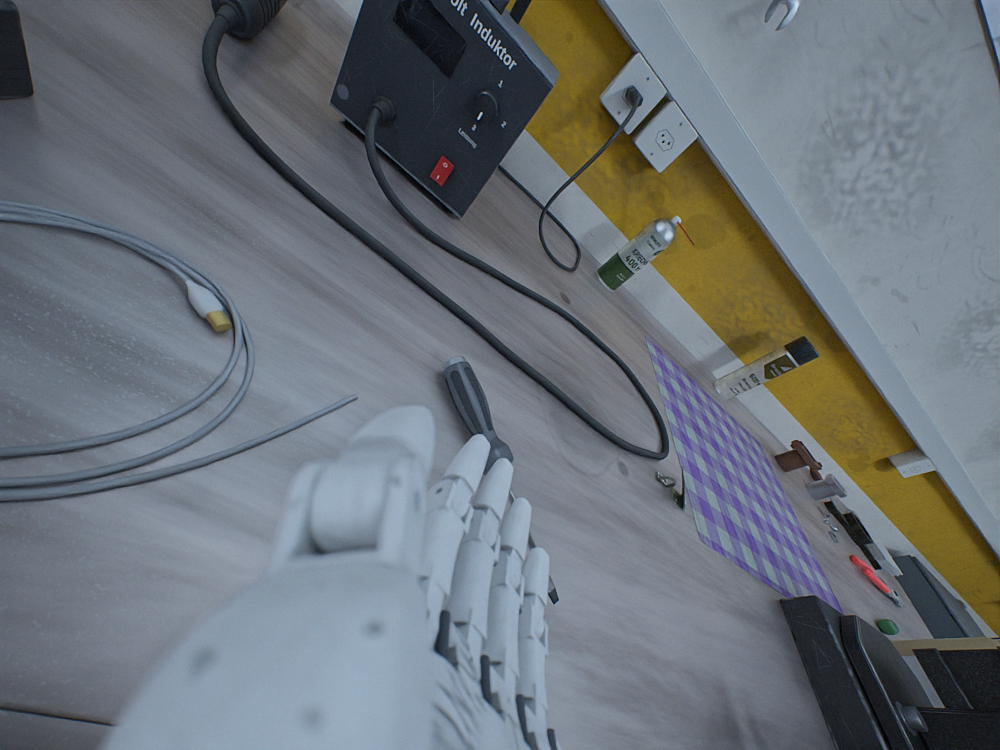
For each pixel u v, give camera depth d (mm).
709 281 887
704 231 809
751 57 608
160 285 201
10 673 113
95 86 239
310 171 339
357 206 359
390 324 303
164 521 154
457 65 362
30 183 186
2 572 122
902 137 651
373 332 286
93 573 134
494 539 134
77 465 146
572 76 657
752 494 709
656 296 934
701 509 516
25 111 203
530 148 745
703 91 617
